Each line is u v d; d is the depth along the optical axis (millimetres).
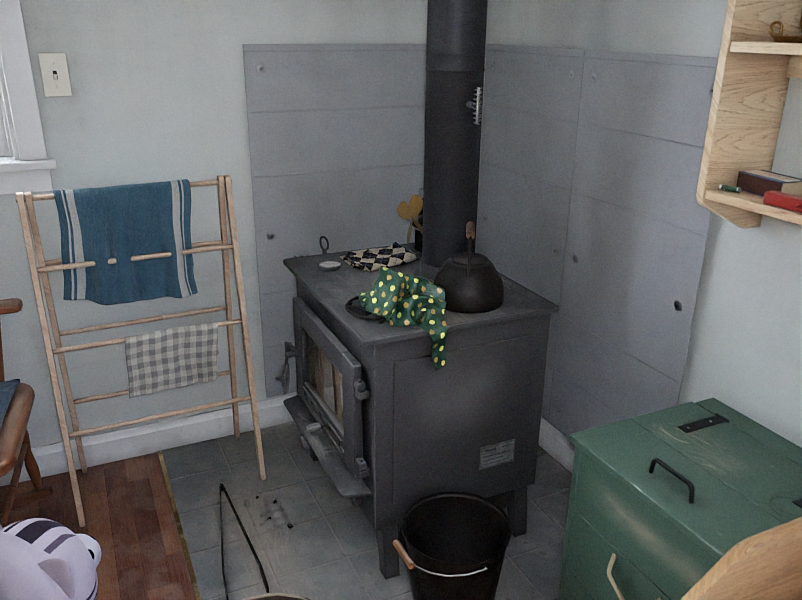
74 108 2021
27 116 1965
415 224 2182
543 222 2292
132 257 2023
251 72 2166
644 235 1890
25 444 2061
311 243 2439
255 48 2146
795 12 1423
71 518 2140
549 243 2279
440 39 1762
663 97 1762
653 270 1879
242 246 2367
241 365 2513
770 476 1463
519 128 2336
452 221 1918
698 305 1793
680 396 1895
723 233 1691
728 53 1385
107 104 2053
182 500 2218
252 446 2502
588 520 1612
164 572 1936
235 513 2132
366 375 1739
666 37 1760
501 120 2425
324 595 1858
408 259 2135
